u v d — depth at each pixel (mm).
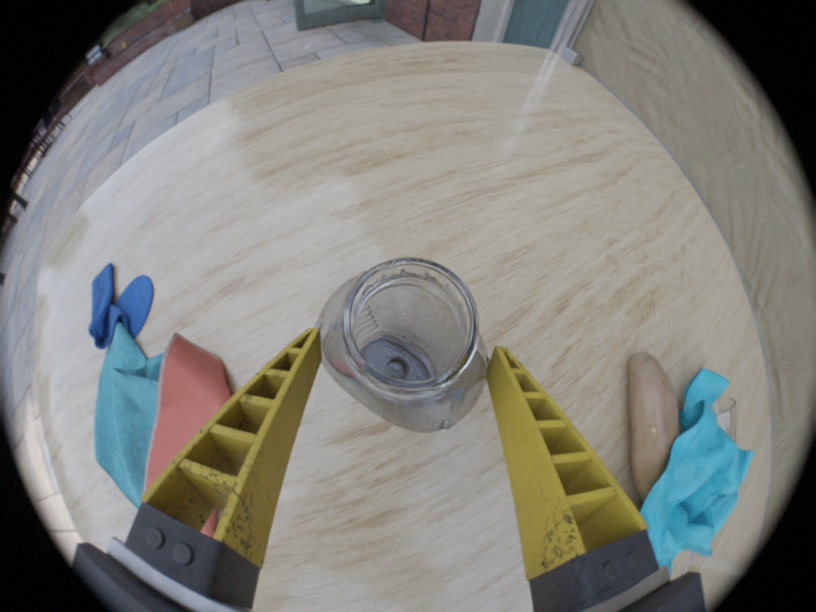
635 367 213
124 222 231
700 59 143
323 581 164
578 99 361
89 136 1241
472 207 261
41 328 172
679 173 355
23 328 672
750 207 228
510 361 97
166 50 1817
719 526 119
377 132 281
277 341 215
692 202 334
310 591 159
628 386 229
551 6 749
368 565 173
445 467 201
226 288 222
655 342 244
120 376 156
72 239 216
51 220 939
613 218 281
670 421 170
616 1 195
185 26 2120
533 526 52
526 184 277
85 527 111
